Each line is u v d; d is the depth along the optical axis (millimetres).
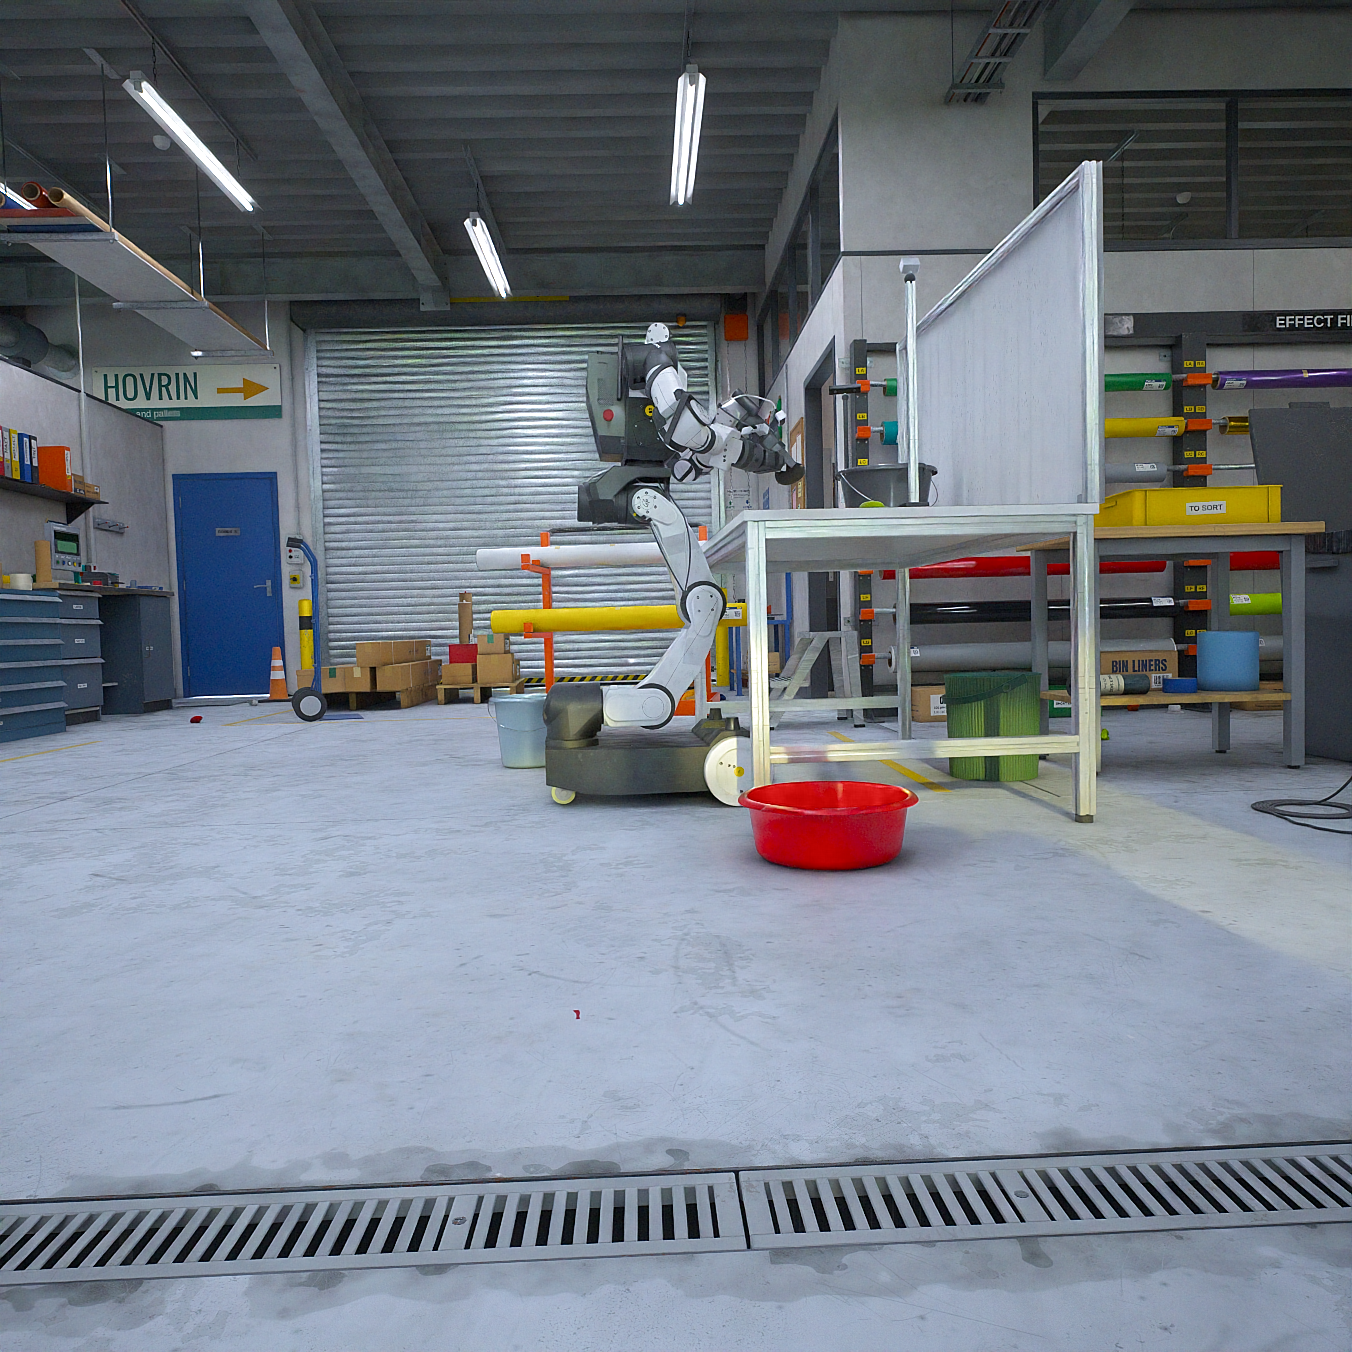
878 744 2523
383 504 9505
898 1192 930
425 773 3851
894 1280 804
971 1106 1089
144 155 6752
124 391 9418
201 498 9501
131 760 4559
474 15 5429
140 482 9014
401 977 1552
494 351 9476
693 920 1812
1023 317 2965
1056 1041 1250
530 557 5040
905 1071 1178
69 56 5648
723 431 2920
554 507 9557
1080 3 5245
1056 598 5662
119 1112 1131
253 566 9545
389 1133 1065
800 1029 1309
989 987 1440
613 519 3131
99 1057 1283
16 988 1552
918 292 5561
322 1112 1117
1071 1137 1018
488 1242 959
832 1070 1186
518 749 3896
